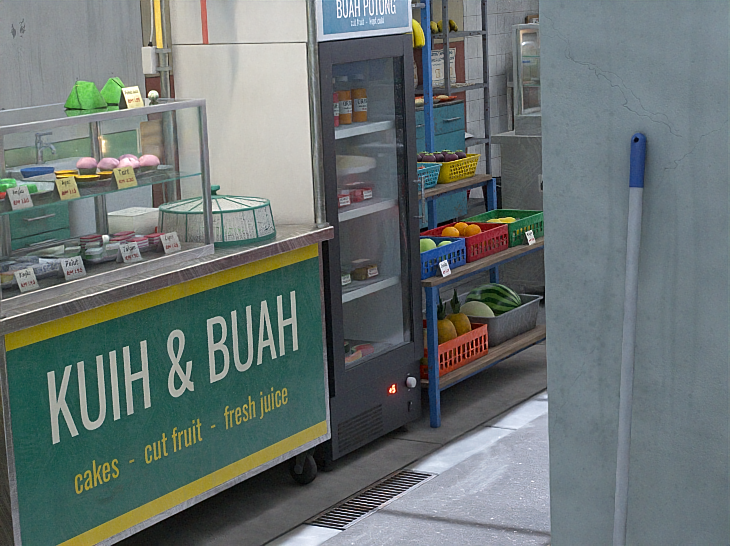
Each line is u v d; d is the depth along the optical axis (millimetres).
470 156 6973
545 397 6410
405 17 5716
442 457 5672
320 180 5255
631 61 2972
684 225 2975
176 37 5537
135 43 8452
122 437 4486
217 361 4847
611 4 2972
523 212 6936
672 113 2949
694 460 3045
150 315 4561
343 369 5495
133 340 4503
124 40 8375
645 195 3003
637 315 3053
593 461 3154
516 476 5420
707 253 2961
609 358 3098
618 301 3068
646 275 3030
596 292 3088
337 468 5596
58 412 4255
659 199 2991
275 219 5458
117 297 4388
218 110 5500
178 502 4722
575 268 3102
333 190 5376
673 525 3091
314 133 5228
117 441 4469
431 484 5376
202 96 5524
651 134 2977
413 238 5857
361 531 4949
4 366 4074
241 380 4959
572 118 3051
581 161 3057
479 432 5961
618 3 2965
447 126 10226
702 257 2967
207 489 4841
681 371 3028
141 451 4562
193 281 4723
